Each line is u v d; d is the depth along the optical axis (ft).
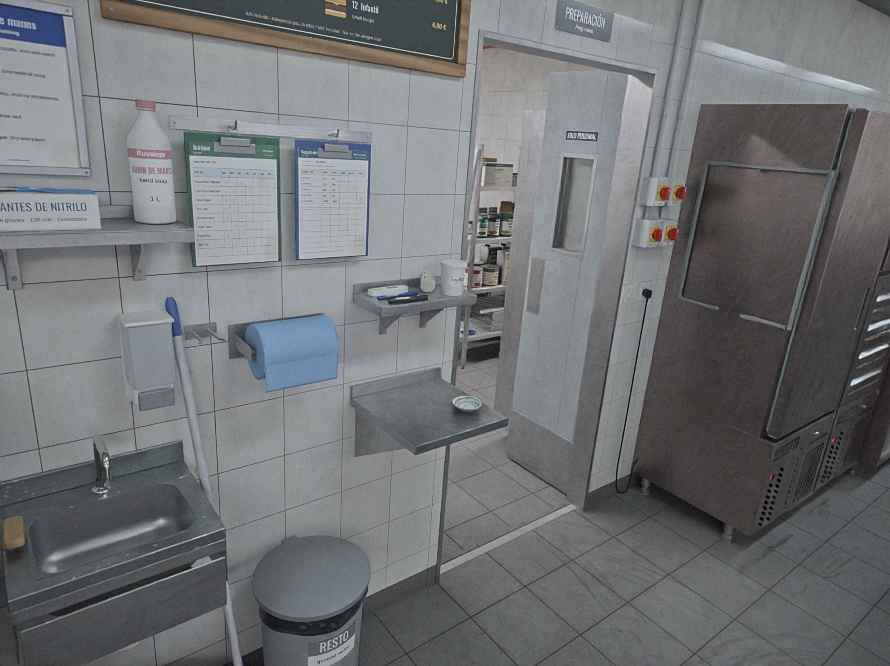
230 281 5.156
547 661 7.017
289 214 5.311
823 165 7.554
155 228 4.207
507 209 16.267
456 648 7.094
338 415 6.279
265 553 6.211
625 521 9.770
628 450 10.332
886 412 11.119
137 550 4.183
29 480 4.602
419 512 7.489
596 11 6.882
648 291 9.064
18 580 3.854
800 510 10.493
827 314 8.307
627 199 8.432
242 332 5.336
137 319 4.578
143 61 4.313
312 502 6.398
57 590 3.852
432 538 7.787
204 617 5.978
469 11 5.764
